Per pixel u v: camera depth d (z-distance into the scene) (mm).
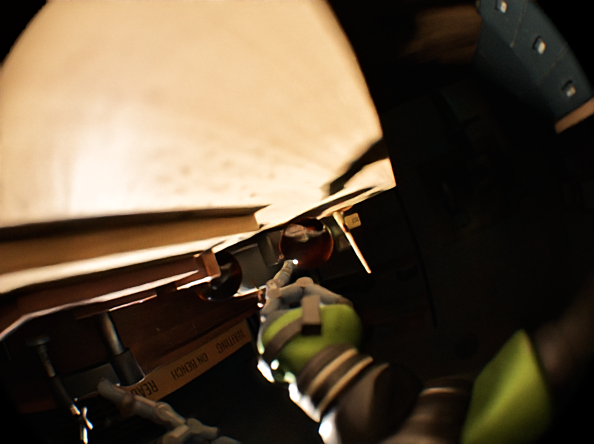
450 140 1316
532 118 557
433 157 1446
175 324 402
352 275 1771
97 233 81
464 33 627
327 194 245
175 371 345
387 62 1031
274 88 52
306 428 1550
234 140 73
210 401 2432
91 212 66
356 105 74
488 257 1249
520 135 800
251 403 2271
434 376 1491
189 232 137
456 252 1415
